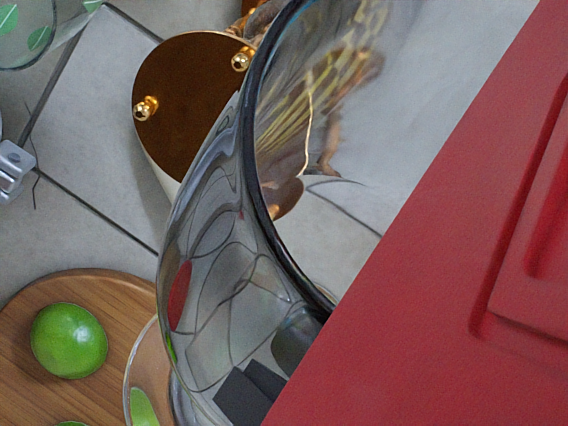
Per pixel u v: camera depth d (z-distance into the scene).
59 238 0.843
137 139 0.800
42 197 0.835
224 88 0.606
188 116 0.617
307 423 0.106
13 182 0.789
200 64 0.605
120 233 0.828
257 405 0.165
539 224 0.089
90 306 0.839
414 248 0.107
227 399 0.178
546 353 0.079
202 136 0.618
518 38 0.117
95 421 0.871
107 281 0.829
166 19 0.766
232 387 0.179
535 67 0.108
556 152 0.093
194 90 0.611
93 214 0.829
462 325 0.090
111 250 0.835
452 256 0.099
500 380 0.081
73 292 0.839
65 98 0.805
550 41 0.109
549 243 0.088
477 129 0.111
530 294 0.084
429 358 0.092
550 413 0.073
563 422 0.072
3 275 0.866
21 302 0.854
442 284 0.098
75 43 0.792
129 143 0.803
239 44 0.596
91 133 0.808
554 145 0.094
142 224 0.821
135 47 0.778
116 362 0.849
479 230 0.097
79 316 0.835
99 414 0.868
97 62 0.789
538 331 0.081
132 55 0.781
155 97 0.618
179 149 0.624
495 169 0.102
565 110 0.096
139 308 0.829
